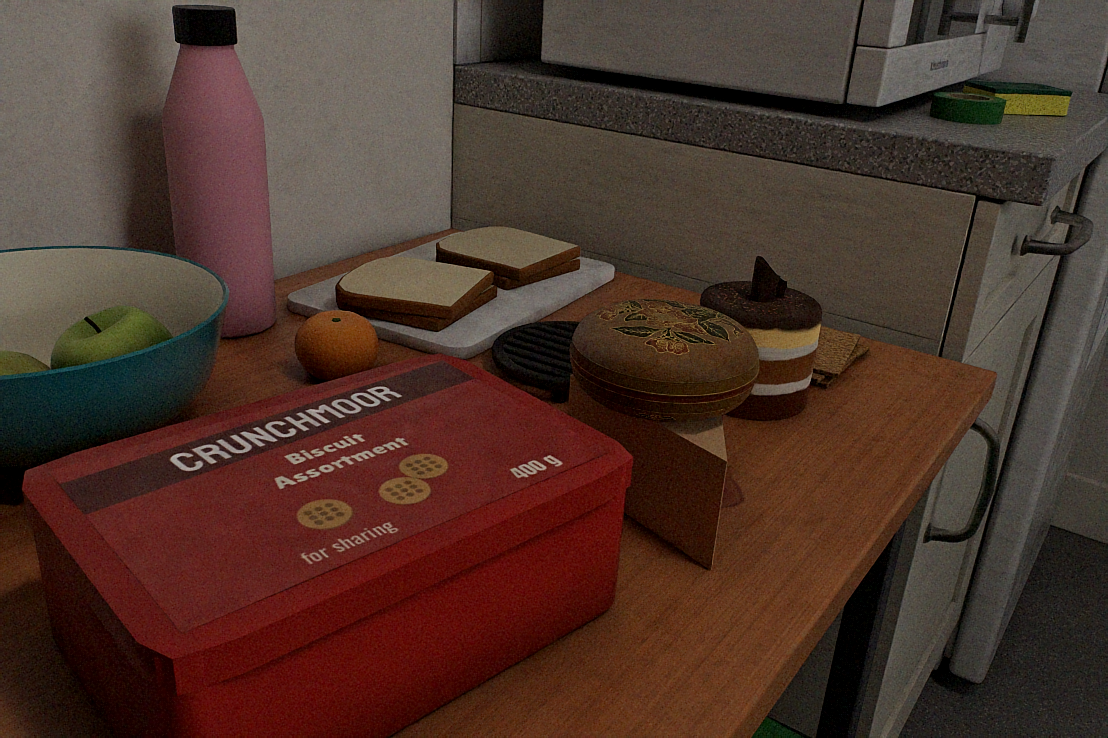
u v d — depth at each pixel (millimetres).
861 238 836
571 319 833
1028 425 1299
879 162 808
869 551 539
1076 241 925
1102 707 1491
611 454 439
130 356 503
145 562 346
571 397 569
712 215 913
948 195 784
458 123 1058
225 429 440
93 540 357
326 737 361
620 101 933
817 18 822
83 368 487
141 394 522
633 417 529
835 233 848
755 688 428
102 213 757
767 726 811
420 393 485
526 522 396
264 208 738
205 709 317
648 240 962
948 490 1024
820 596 492
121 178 762
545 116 989
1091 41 1127
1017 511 1342
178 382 545
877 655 954
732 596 488
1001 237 810
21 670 414
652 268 969
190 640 311
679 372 485
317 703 352
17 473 554
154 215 795
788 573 509
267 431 440
